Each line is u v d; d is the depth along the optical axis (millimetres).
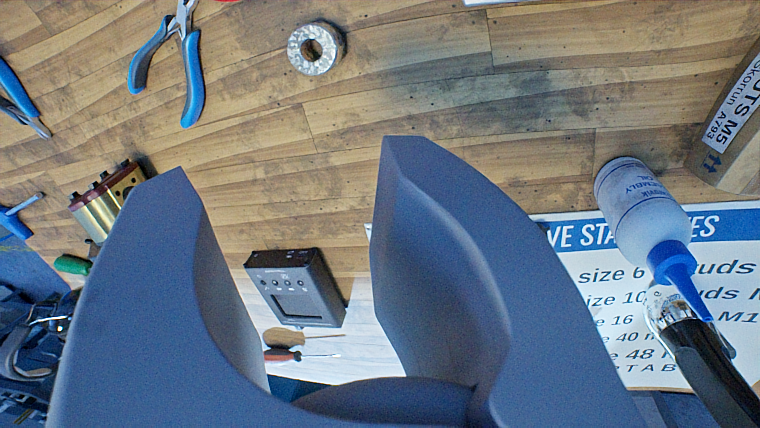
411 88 234
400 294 102
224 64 251
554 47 195
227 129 285
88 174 372
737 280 252
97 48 263
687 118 193
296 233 337
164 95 279
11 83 301
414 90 234
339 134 266
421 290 89
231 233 360
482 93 225
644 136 209
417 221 80
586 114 213
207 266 63
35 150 373
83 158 357
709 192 217
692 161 201
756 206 212
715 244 237
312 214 318
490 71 215
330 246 336
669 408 1649
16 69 299
